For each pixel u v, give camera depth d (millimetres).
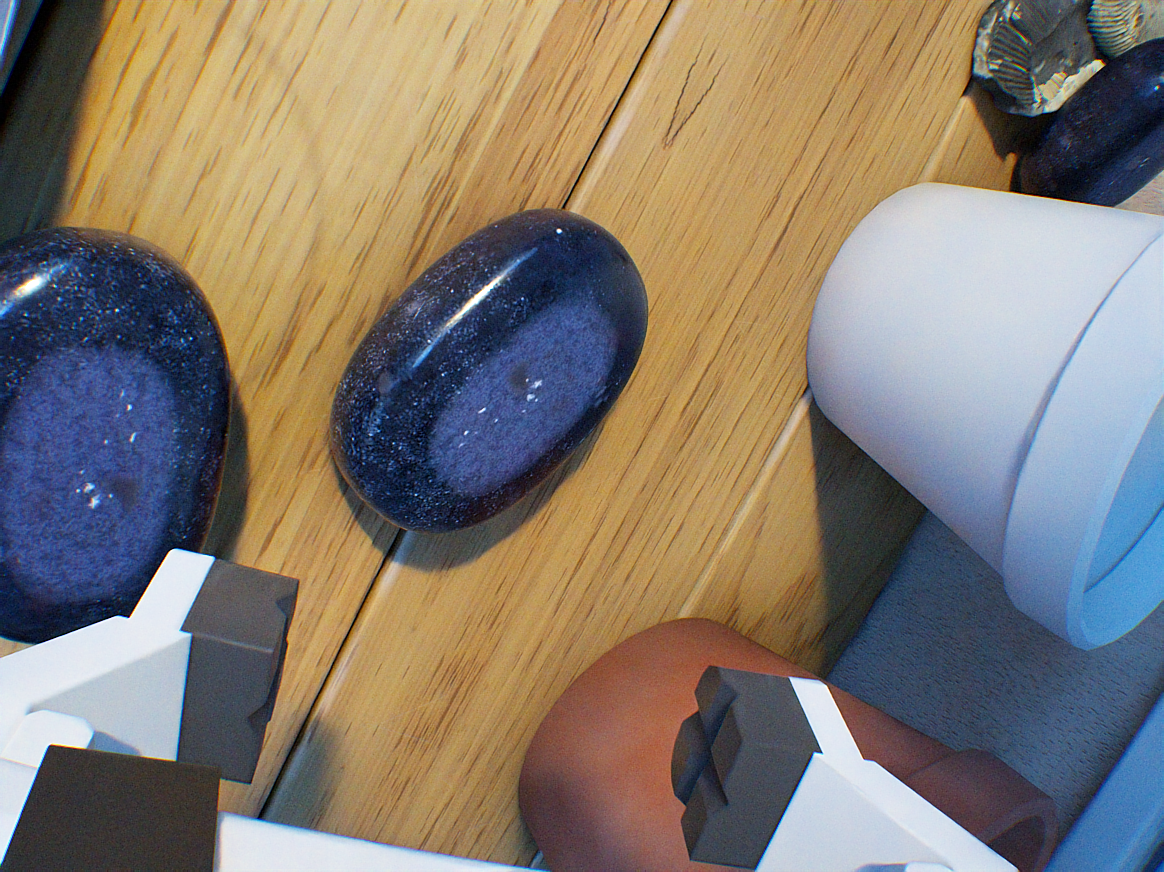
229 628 95
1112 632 266
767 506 331
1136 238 233
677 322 270
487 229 209
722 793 107
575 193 236
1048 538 227
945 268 263
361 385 200
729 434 303
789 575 358
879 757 255
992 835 226
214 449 177
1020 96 297
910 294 269
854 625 406
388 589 251
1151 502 299
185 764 65
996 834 227
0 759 61
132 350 158
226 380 175
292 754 260
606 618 307
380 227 207
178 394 167
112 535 169
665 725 281
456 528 221
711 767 112
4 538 158
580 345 214
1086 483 215
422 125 202
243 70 177
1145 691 335
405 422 198
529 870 67
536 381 211
